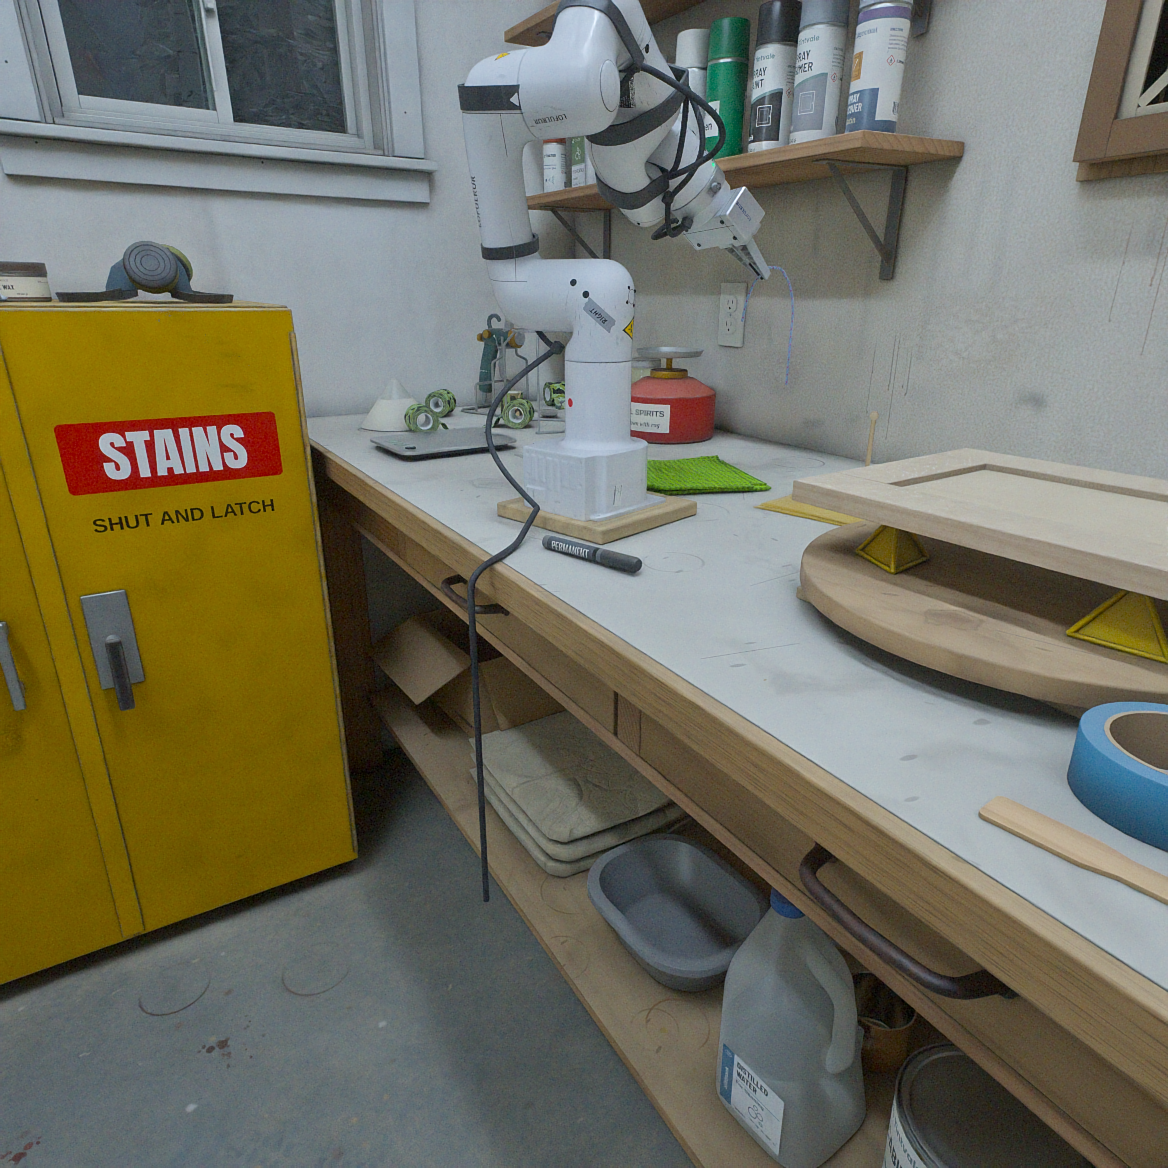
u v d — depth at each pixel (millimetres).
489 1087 1241
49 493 1186
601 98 792
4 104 1362
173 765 1399
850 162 1118
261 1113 1206
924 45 1127
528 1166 1133
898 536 704
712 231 1073
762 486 1144
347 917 1568
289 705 1474
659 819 1411
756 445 1467
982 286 1113
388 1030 1334
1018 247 1064
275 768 1498
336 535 1803
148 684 1337
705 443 1486
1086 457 1037
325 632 1467
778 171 1218
